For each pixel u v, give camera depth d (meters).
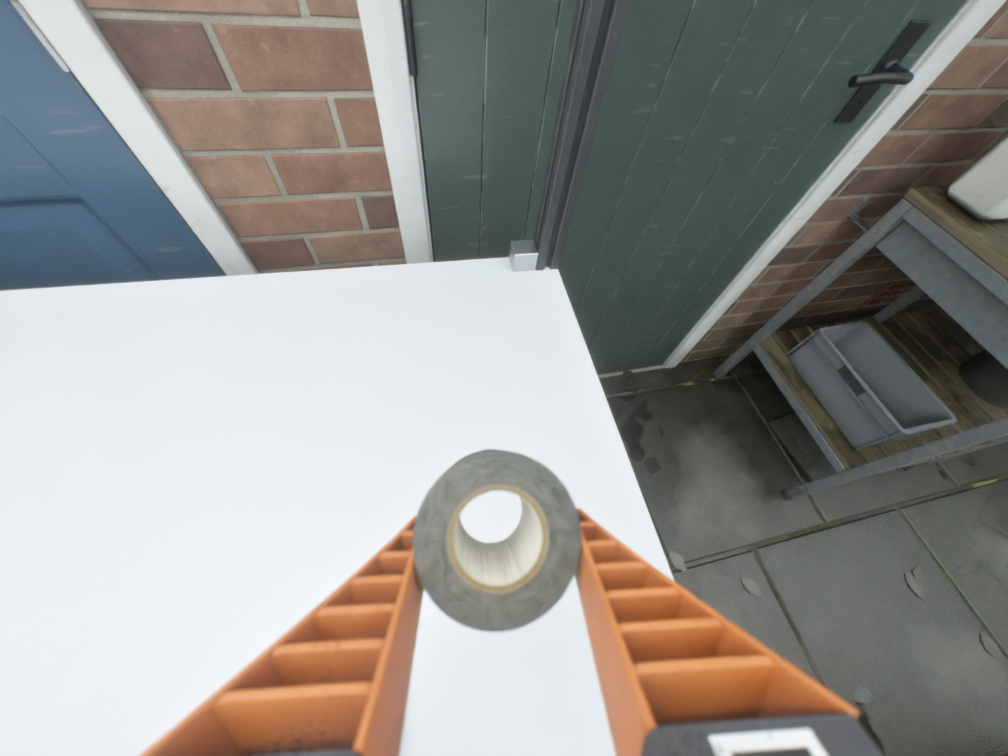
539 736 0.321
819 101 0.689
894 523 1.278
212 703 0.071
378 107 0.526
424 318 0.548
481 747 0.314
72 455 0.406
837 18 0.577
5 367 0.451
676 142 0.693
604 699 0.091
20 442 0.408
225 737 0.074
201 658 0.328
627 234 0.864
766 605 1.110
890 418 0.995
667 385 1.494
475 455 0.112
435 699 0.327
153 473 0.403
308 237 0.689
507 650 0.350
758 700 0.080
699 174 0.766
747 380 1.541
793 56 0.610
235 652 0.332
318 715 0.074
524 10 0.485
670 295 1.117
